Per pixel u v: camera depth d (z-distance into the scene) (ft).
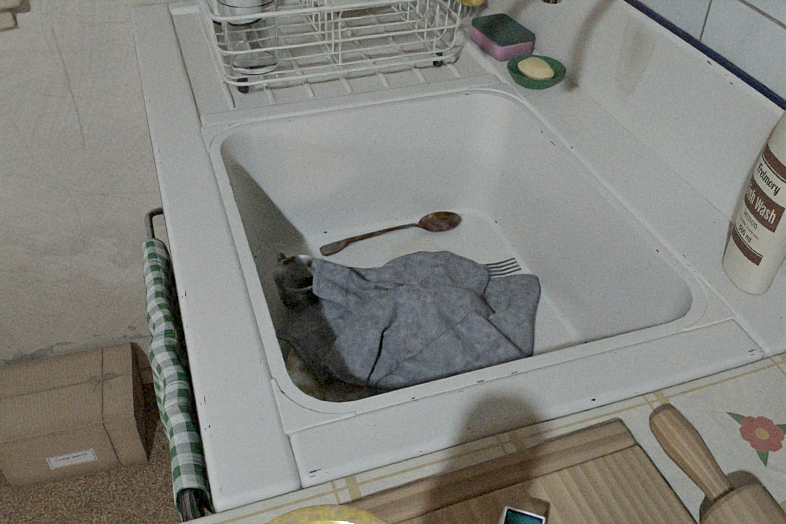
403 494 1.480
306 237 3.104
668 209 2.343
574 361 1.842
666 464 1.609
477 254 3.048
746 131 2.146
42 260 4.432
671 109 2.456
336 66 3.133
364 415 1.703
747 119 2.131
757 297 2.028
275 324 2.718
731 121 2.198
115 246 4.534
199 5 3.325
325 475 1.586
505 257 3.035
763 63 2.080
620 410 1.723
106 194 4.282
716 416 1.710
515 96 2.927
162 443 4.948
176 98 2.871
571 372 1.811
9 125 3.833
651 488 1.496
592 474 1.521
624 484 1.503
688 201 2.378
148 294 2.352
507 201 3.065
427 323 2.446
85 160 4.103
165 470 4.787
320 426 1.679
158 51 3.196
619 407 1.729
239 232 2.237
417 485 1.496
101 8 3.606
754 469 1.595
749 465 1.604
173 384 2.042
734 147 2.208
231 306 1.977
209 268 2.096
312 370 2.445
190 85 3.003
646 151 2.611
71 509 4.552
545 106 2.860
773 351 1.883
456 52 3.298
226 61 3.195
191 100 2.866
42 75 3.723
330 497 1.538
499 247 3.085
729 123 2.208
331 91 2.999
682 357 1.854
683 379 1.813
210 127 2.708
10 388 4.617
